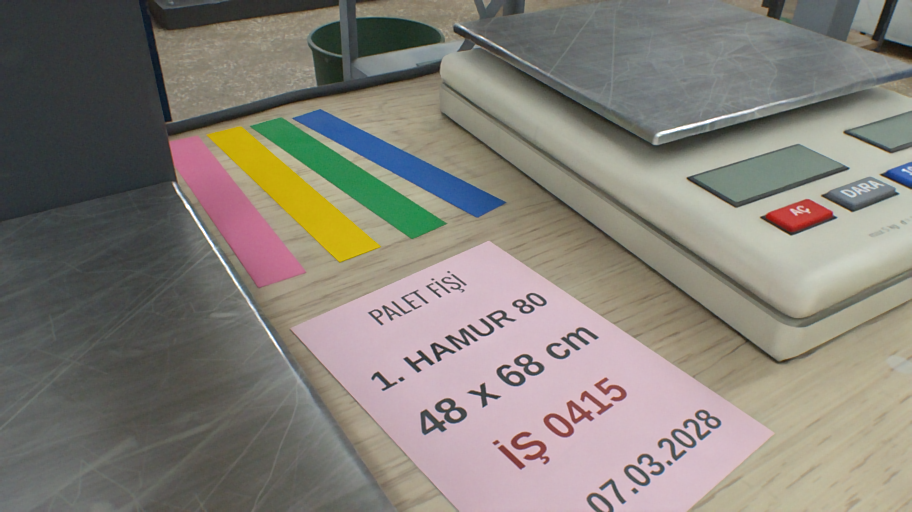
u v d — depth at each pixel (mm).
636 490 221
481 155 409
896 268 275
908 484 226
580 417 246
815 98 348
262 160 396
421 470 225
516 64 379
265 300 295
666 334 284
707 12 458
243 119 441
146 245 238
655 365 268
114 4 236
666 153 328
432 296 299
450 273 313
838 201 293
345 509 156
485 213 356
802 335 263
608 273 317
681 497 219
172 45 3161
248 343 199
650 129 307
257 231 337
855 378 266
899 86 2987
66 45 234
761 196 295
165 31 3319
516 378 260
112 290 217
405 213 354
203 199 360
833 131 354
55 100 241
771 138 345
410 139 424
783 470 230
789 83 357
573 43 399
